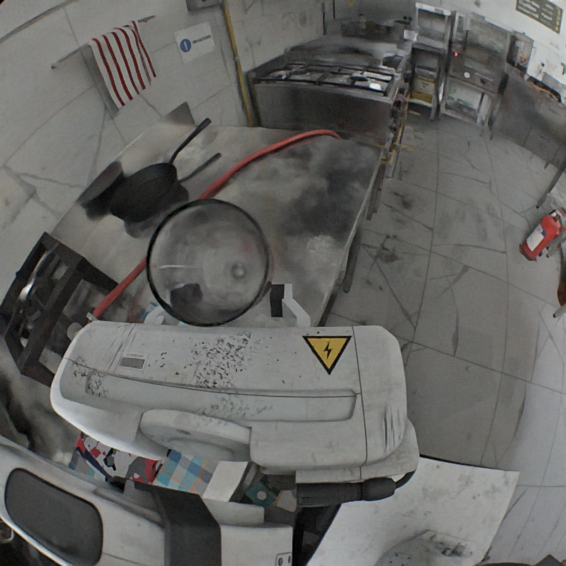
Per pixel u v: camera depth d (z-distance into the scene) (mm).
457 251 1442
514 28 983
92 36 324
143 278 524
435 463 360
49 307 350
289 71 1108
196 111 851
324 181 606
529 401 935
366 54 1217
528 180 1754
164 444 114
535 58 1113
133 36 382
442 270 1391
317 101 977
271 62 1030
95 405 95
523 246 1356
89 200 589
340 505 354
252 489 672
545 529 449
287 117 1114
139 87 516
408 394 1101
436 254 1446
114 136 593
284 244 524
